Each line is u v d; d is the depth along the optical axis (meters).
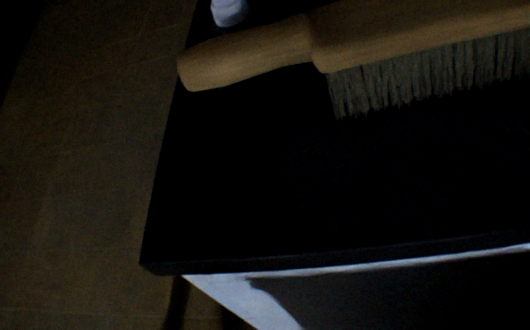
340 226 0.272
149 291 1.253
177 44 1.948
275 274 0.302
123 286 1.289
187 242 0.300
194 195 0.322
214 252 0.289
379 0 0.285
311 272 0.296
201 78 0.296
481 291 0.338
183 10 2.118
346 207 0.278
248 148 0.332
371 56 0.272
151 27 2.120
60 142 1.812
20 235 1.563
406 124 0.300
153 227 0.316
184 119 0.373
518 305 0.386
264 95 0.359
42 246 1.492
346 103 0.307
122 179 1.556
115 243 1.396
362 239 0.262
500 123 0.276
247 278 0.313
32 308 1.342
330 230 0.272
